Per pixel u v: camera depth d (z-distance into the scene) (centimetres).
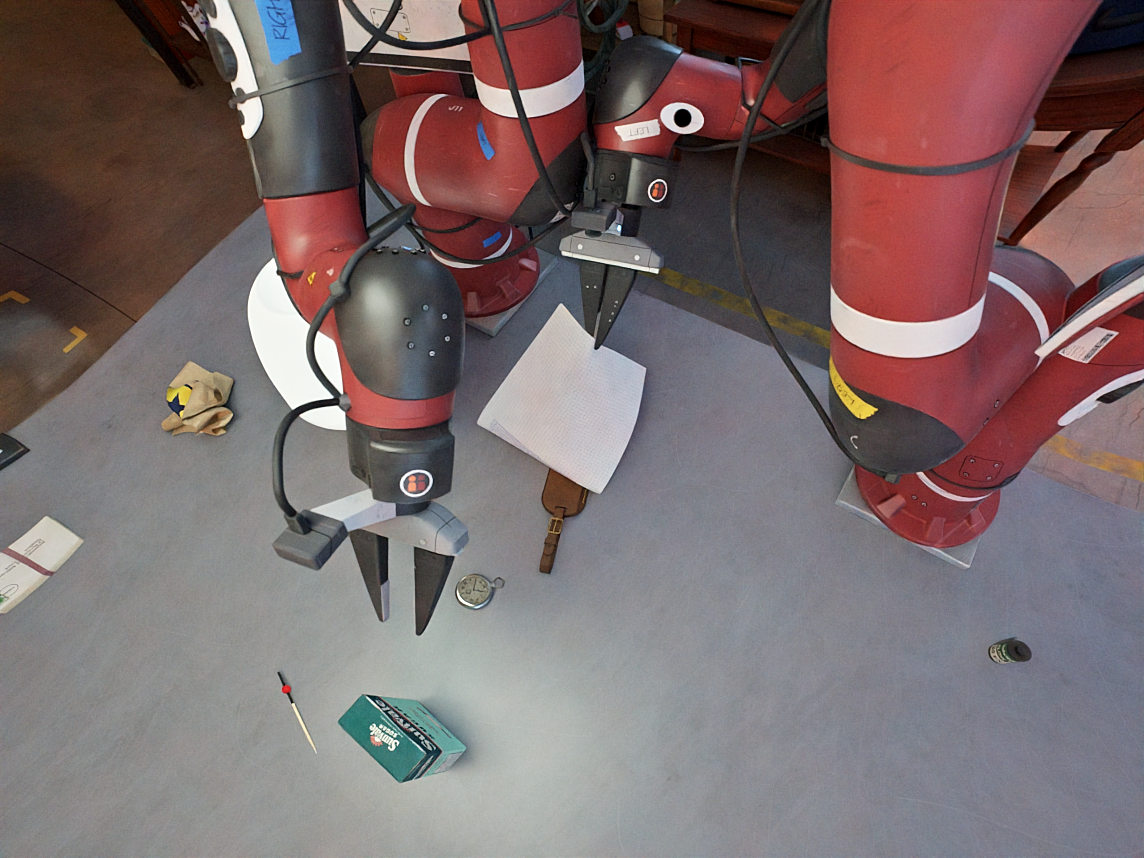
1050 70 26.9
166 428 93.2
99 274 242.0
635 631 74.9
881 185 31.6
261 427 93.6
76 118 297.0
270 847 65.7
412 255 40.6
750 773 66.2
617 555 79.6
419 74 66.3
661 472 84.7
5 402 211.8
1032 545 75.2
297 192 45.4
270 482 88.9
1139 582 72.4
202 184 264.5
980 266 33.9
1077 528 75.8
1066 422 54.6
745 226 221.7
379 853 64.8
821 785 64.7
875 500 77.5
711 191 231.8
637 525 81.3
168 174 271.9
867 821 62.5
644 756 68.2
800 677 70.8
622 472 85.2
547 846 64.2
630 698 71.3
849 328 40.8
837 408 48.5
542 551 80.7
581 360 73.9
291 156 43.7
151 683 75.7
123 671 76.7
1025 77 26.4
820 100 53.4
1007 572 73.9
